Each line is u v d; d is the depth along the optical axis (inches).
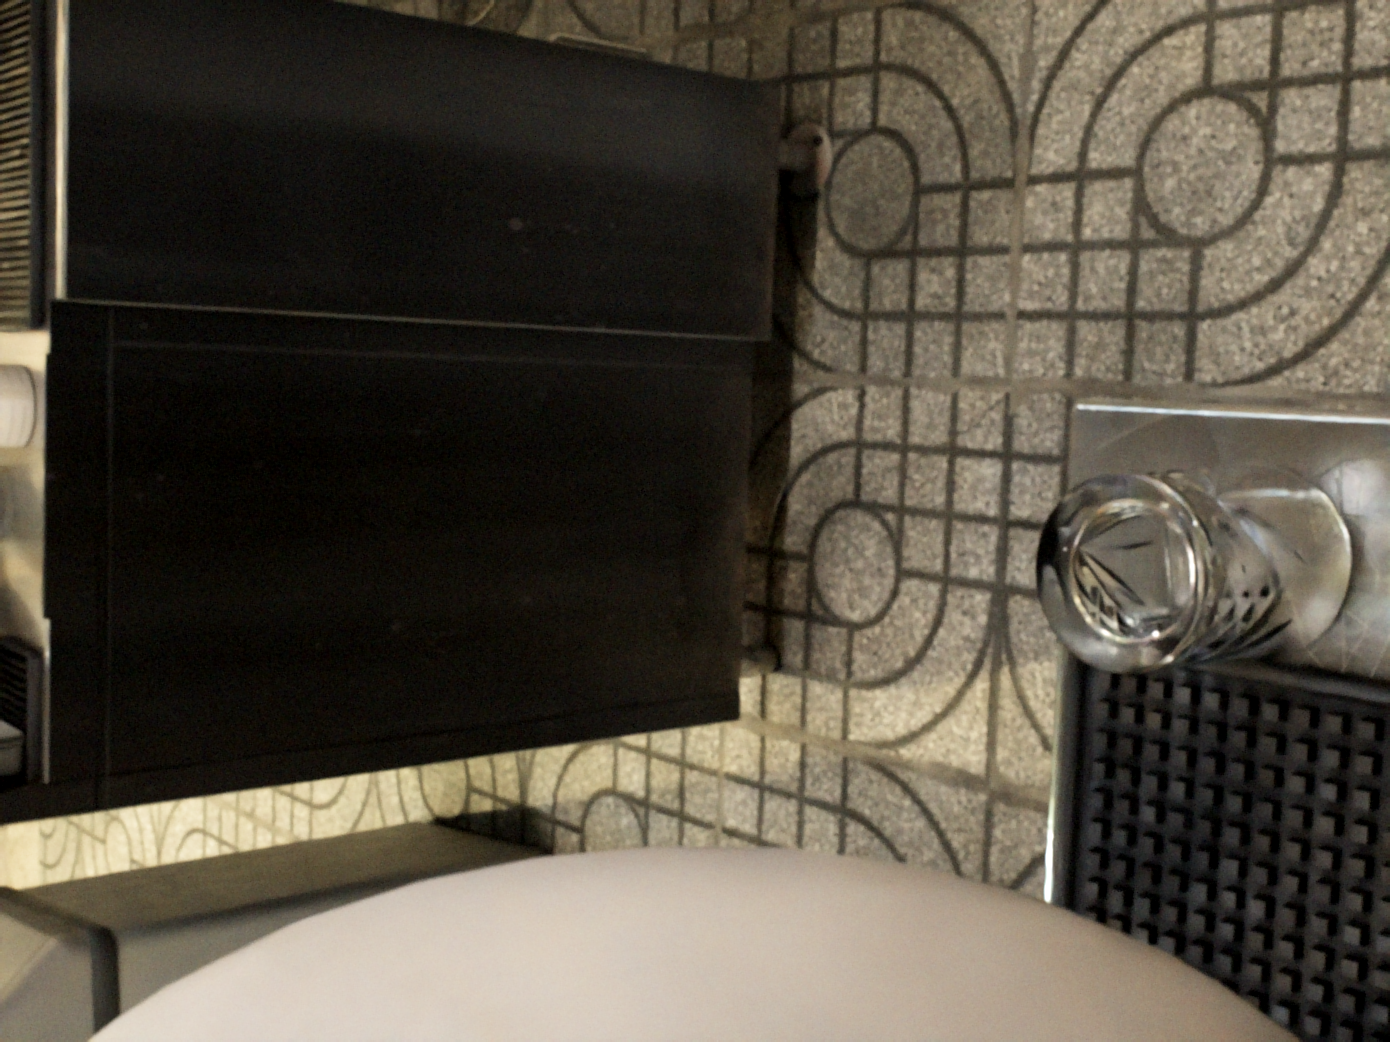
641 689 67.99
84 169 50.63
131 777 54.22
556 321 62.41
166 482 54.23
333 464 58.08
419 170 58.10
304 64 54.98
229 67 53.32
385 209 57.37
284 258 55.11
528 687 64.31
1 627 55.21
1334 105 54.91
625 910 2.75
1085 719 18.71
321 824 108.03
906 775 69.80
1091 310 62.28
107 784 53.68
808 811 74.25
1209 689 17.50
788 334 74.46
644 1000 2.43
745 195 67.95
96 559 52.88
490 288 60.40
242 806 116.56
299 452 57.21
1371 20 53.89
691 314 66.64
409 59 57.48
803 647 74.23
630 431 66.47
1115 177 61.35
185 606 55.02
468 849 88.97
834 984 2.49
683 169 65.74
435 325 60.26
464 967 2.60
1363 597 16.40
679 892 2.82
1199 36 58.60
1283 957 17.02
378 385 58.96
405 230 57.95
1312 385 55.73
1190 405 17.89
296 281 55.46
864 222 70.83
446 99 58.55
